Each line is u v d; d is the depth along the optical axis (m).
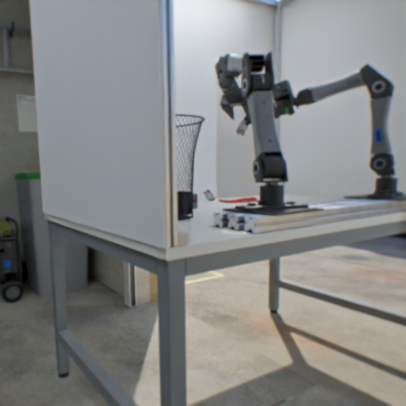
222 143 2.003
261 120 1.056
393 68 1.621
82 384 1.569
